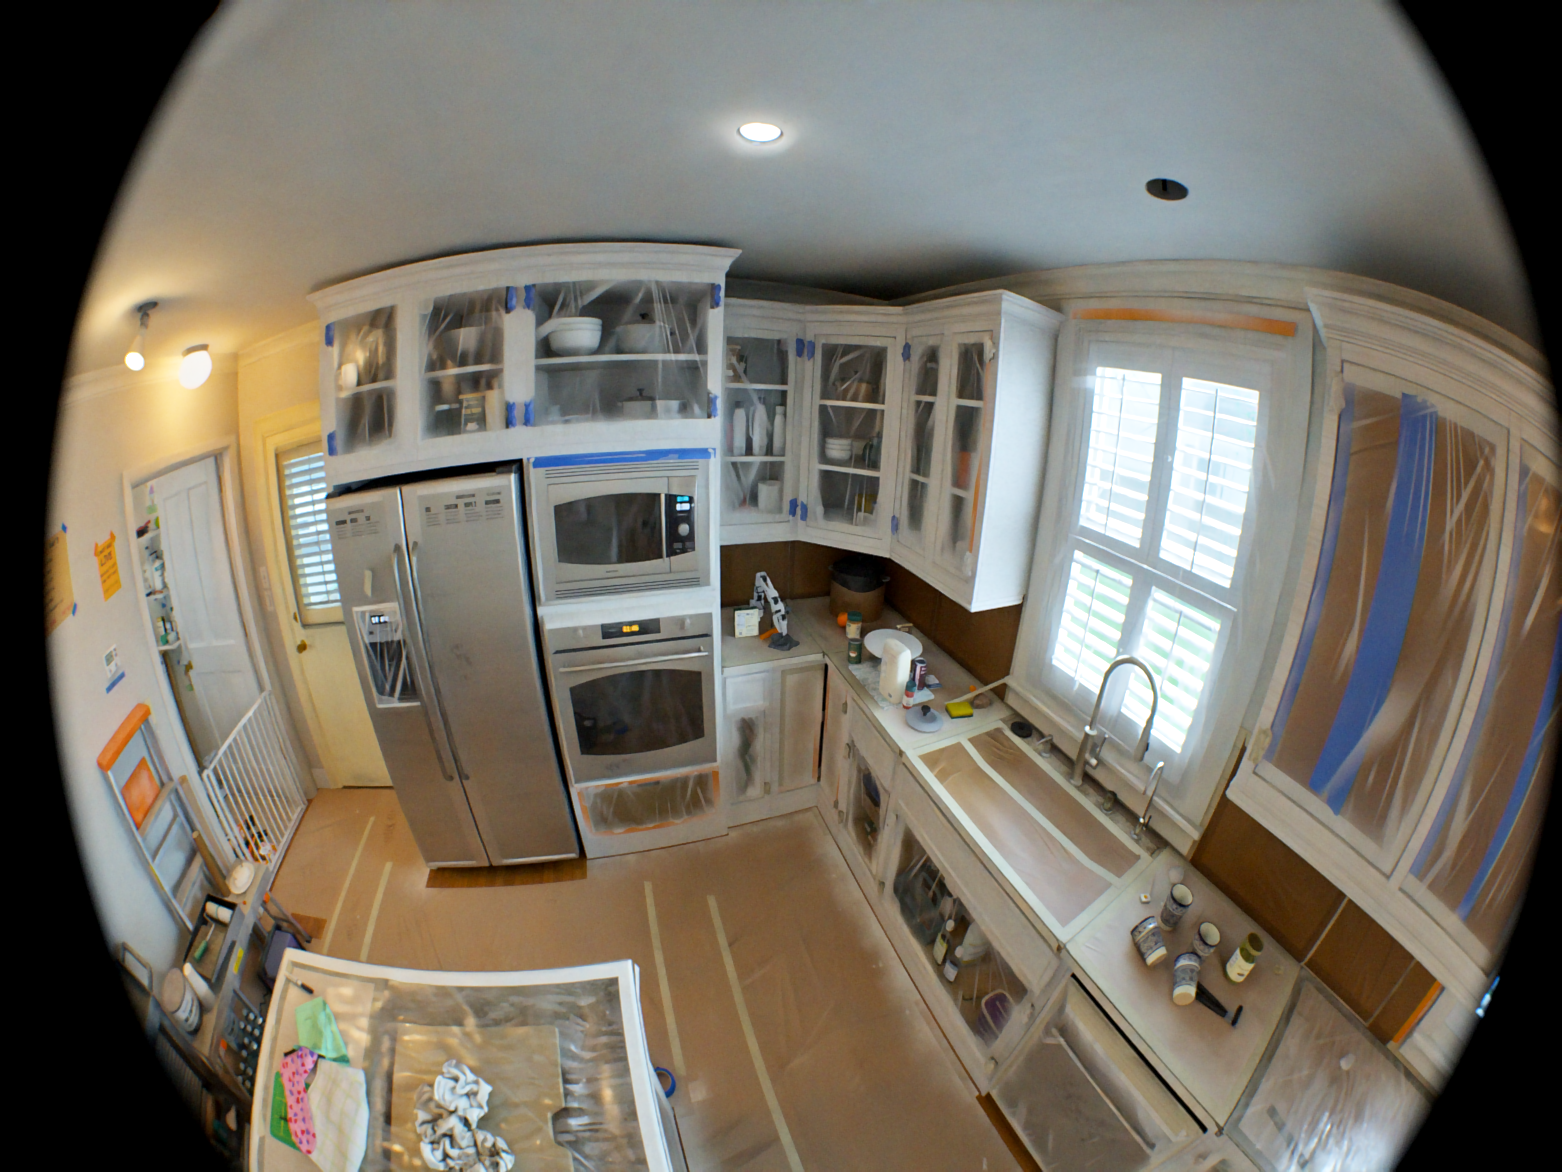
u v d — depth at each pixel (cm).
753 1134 111.6
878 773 191.4
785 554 283.7
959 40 47.3
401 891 159.2
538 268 138.3
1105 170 71.1
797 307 208.5
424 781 159.6
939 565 195.4
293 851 139.5
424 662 149.5
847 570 265.7
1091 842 128.2
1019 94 56.9
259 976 61.7
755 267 200.6
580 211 118.1
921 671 203.2
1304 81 17.1
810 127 80.8
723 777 232.8
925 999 162.4
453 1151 35.3
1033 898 110.2
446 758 162.2
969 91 60.2
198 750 122.8
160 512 77.8
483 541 149.9
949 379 177.1
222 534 116.8
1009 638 197.2
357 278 109.6
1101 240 107.3
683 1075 128.5
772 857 233.3
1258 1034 51.5
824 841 245.4
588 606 183.0
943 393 181.0
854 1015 157.6
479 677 161.3
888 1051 142.8
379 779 211.5
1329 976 48.6
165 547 84.7
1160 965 82.1
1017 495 169.5
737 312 202.5
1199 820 107.8
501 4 30.9
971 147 79.7
